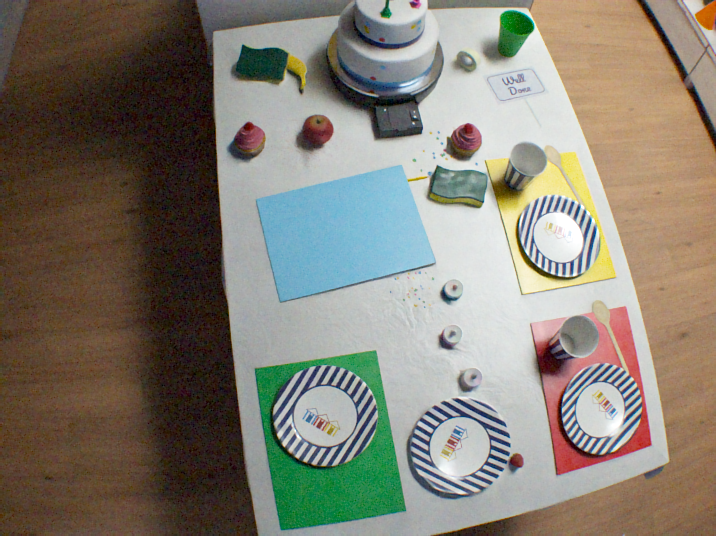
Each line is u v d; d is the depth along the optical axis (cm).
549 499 92.2
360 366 100.9
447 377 100.8
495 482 93.6
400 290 106.7
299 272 107.0
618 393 99.1
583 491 92.6
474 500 92.4
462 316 105.1
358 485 93.0
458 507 92.0
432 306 105.7
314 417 97.2
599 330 103.9
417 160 117.1
